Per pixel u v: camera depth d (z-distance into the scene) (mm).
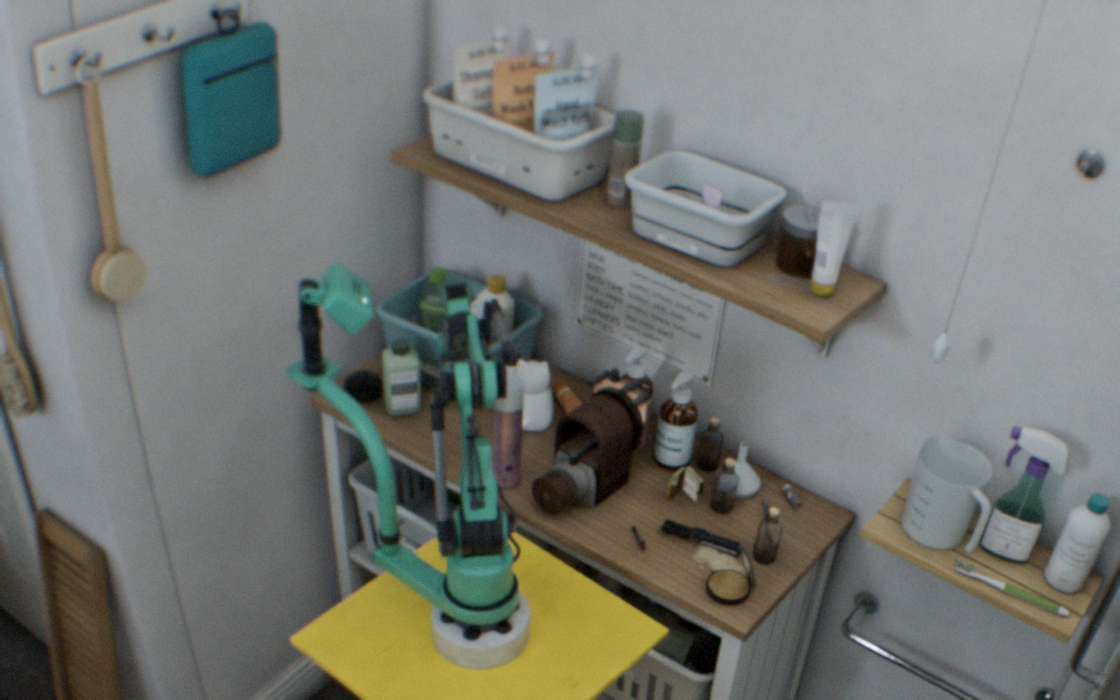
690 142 1778
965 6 1442
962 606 2078
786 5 1559
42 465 1827
